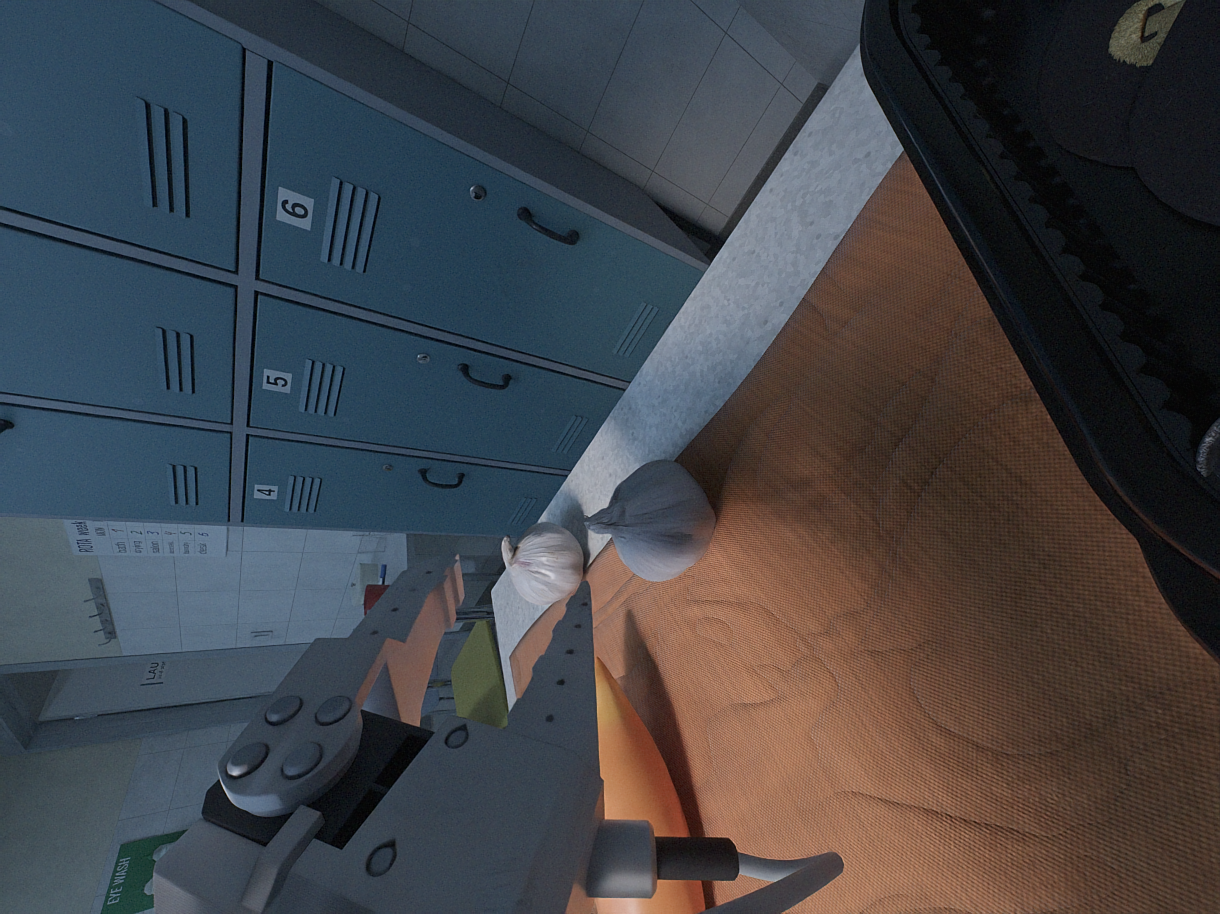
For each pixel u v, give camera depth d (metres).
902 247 0.150
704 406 0.217
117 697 2.639
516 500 1.260
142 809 2.464
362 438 0.955
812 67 1.067
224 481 0.934
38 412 0.732
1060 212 0.105
